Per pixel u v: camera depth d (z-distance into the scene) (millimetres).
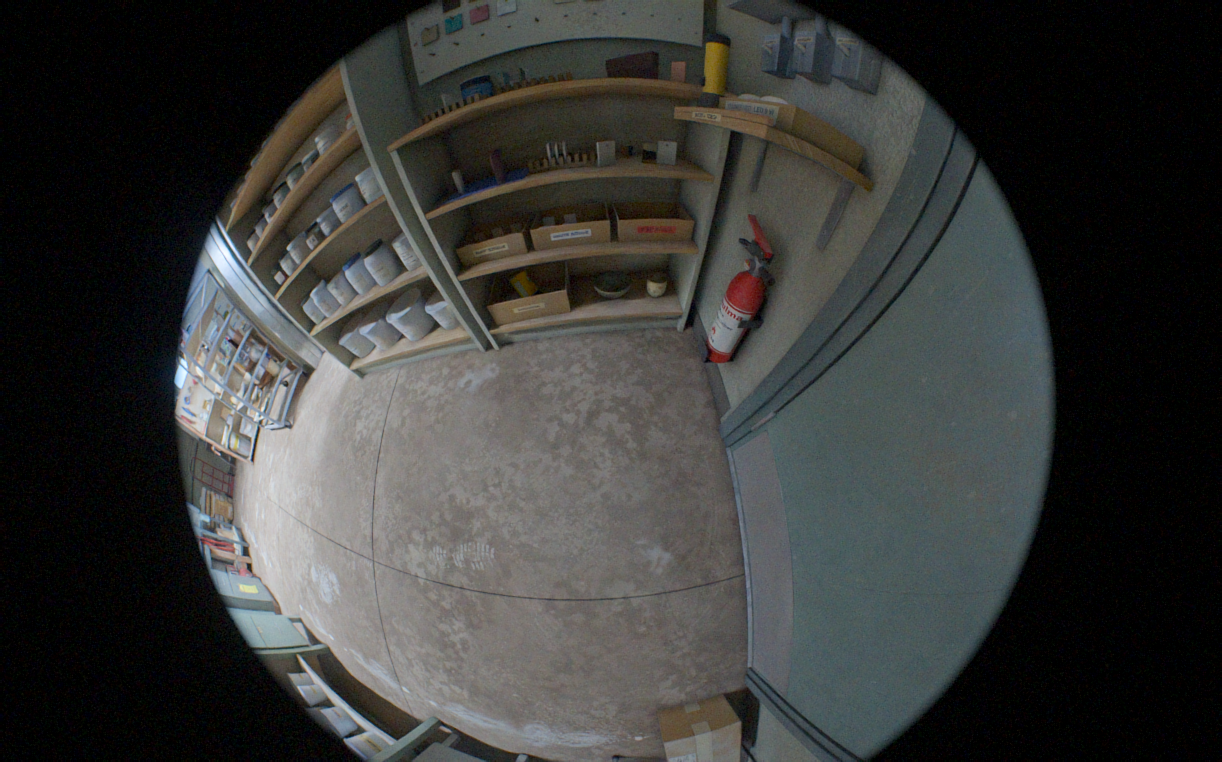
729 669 437
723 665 449
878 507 208
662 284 851
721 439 797
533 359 954
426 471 756
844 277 237
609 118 413
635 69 203
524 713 349
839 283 260
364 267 514
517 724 312
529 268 878
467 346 971
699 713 317
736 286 456
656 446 795
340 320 755
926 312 121
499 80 228
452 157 420
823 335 313
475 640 492
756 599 515
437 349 948
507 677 431
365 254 443
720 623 529
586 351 963
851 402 281
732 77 196
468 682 391
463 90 195
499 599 575
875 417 231
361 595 476
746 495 651
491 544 657
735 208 486
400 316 734
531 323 882
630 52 195
